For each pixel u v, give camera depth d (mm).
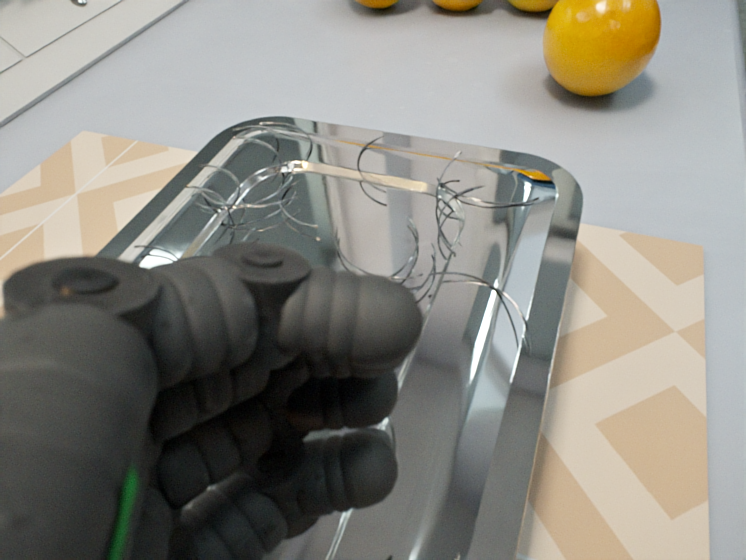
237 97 447
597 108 401
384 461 102
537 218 238
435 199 249
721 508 207
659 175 344
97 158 393
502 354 192
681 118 385
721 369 247
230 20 556
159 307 55
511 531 155
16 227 345
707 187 333
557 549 198
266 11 566
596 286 282
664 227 312
